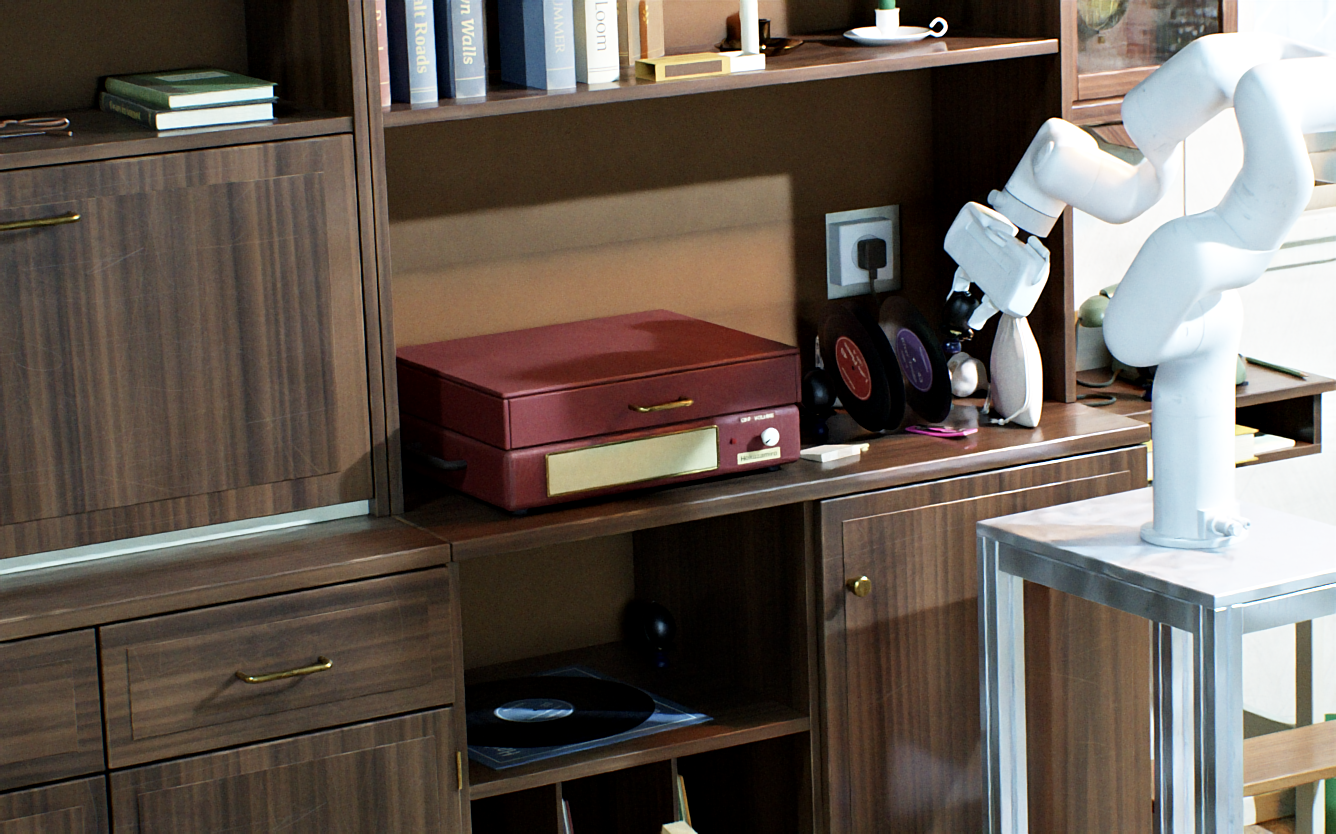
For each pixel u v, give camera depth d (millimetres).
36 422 4210
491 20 4746
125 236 4224
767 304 5025
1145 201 4461
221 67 4575
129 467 4275
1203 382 4337
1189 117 4301
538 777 4458
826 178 5036
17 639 4083
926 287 5148
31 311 4184
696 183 4937
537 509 4457
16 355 4184
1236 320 4342
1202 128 5368
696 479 4536
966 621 4703
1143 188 4467
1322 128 4222
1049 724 4797
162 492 4301
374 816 4331
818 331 4819
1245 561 4299
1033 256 4524
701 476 4535
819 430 4783
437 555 4311
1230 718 4209
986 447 4691
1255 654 5587
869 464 4623
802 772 4675
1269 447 5220
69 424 4230
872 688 4650
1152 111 4320
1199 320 4302
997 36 4869
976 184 5031
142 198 4226
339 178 4344
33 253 4173
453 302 4789
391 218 4724
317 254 4346
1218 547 4364
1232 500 4390
